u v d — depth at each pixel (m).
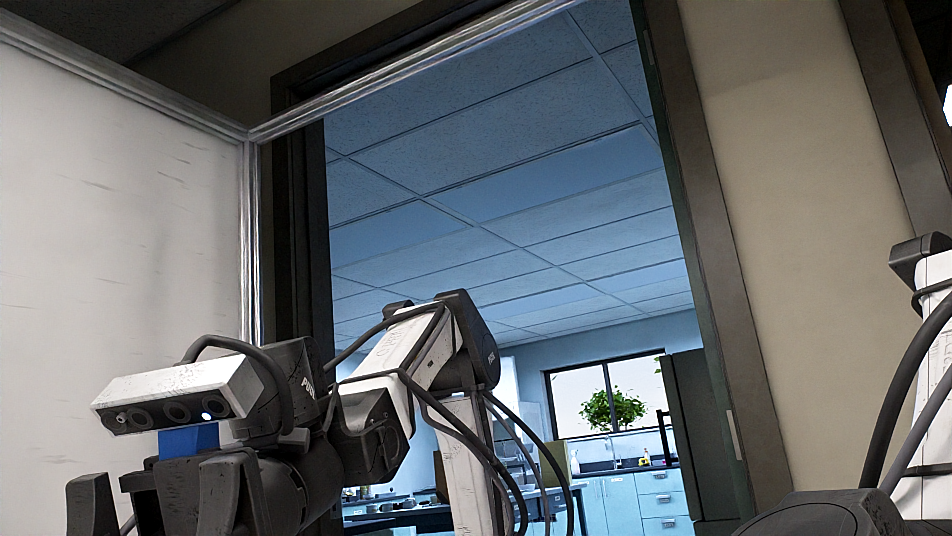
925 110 1.106
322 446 0.454
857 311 1.059
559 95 2.772
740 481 1.208
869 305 1.052
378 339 6.922
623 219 4.284
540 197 3.773
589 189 3.738
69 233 0.943
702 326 1.297
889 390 0.300
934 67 2.894
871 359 1.036
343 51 1.749
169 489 0.349
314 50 1.827
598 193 3.833
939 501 0.306
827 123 1.139
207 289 1.124
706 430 2.436
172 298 1.067
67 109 0.987
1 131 0.896
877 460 0.304
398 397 0.546
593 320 7.254
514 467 4.976
